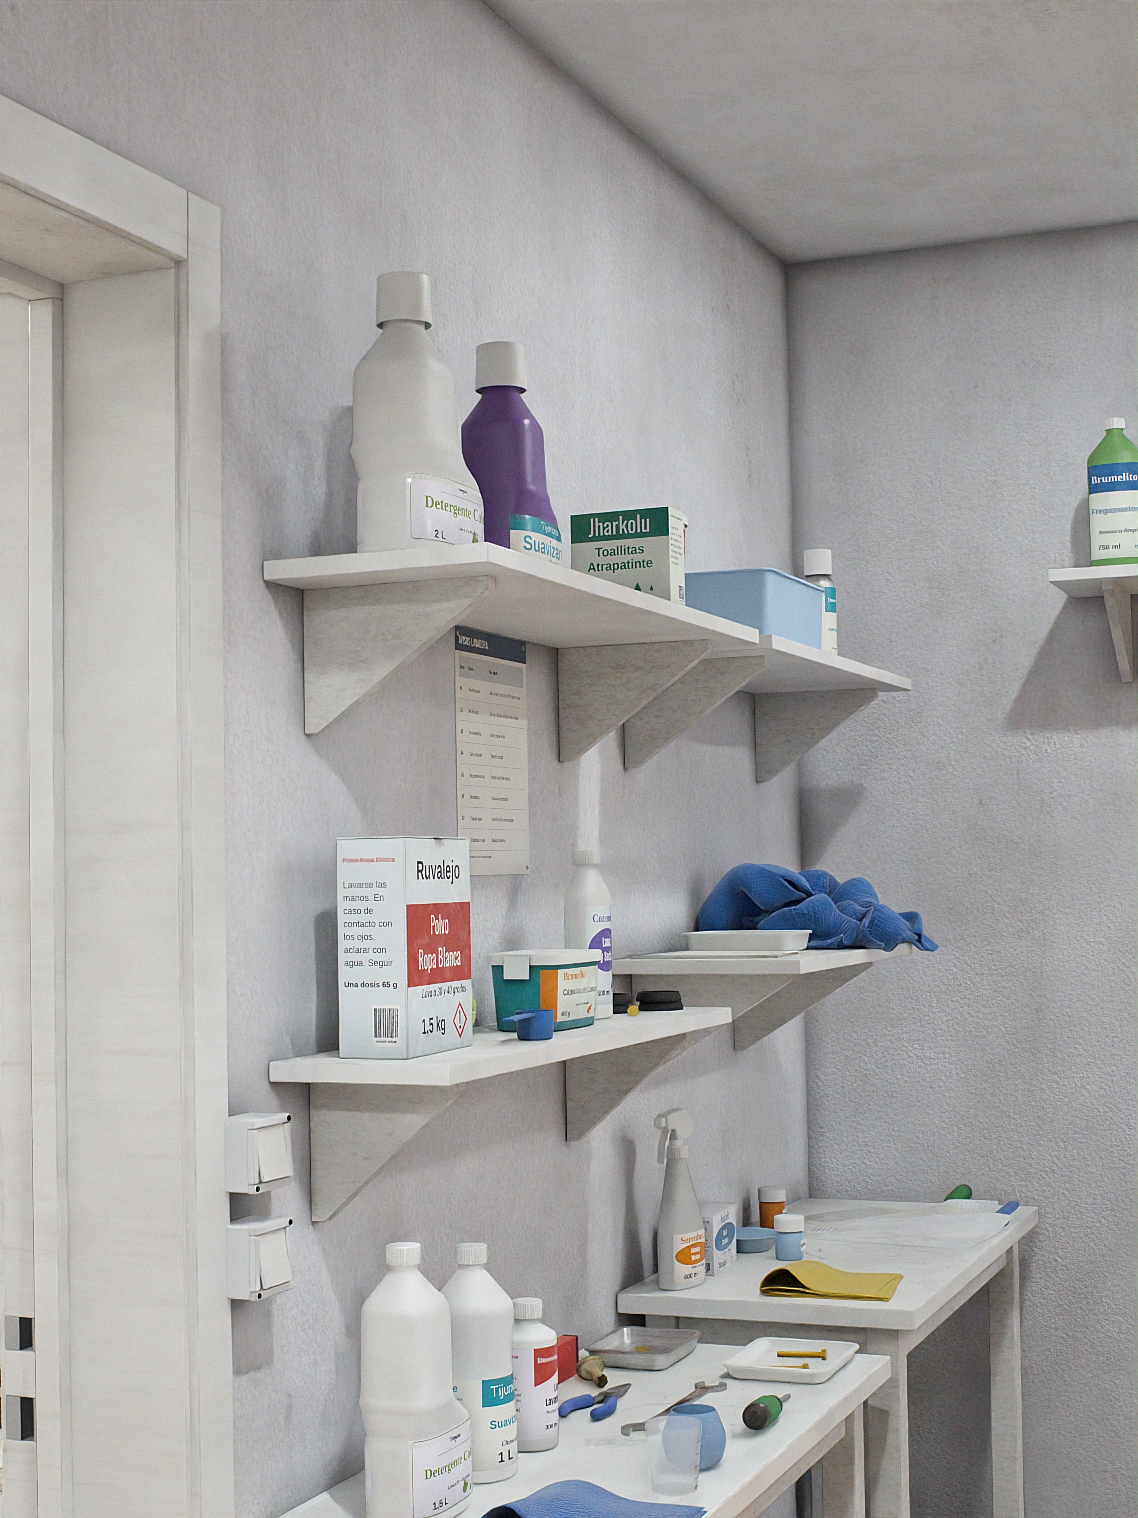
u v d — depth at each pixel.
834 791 3.852
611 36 2.834
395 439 2.117
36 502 2.050
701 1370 2.699
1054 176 3.443
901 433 3.834
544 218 2.874
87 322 2.056
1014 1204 3.584
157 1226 1.980
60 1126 2.014
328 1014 2.243
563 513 2.895
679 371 3.359
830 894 3.346
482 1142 2.580
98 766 2.027
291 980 2.176
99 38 1.920
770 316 3.831
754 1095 3.566
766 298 3.813
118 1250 1.995
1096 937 3.662
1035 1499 3.656
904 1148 3.774
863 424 3.862
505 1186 2.636
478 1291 2.232
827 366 3.893
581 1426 2.434
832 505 3.877
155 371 2.023
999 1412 3.564
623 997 2.763
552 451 2.868
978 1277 3.365
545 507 2.384
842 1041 3.826
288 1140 2.066
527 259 2.814
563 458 2.902
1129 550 3.520
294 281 2.237
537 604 2.386
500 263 2.733
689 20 2.784
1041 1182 3.679
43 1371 2.003
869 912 3.196
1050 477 3.728
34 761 2.037
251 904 2.110
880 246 3.823
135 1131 1.994
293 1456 2.138
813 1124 3.839
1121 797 3.657
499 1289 2.250
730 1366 2.640
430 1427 2.055
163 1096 1.983
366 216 2.394
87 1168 2.012
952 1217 3.465
